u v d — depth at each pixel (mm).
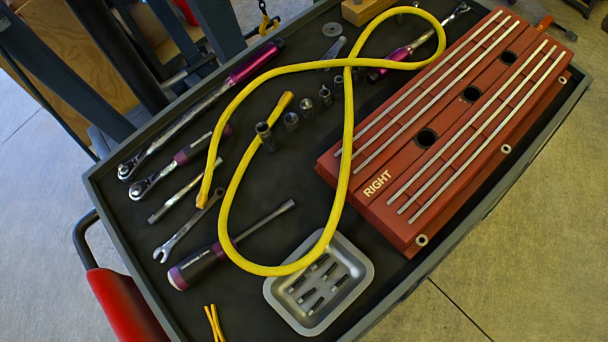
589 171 1340
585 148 1387
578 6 1703
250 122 621
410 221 454
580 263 1189
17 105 1972
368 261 475
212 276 512
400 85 617
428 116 522
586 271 1172
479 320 1168
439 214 500
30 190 1658
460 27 663
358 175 495
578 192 1310
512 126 498
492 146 488
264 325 474
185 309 495
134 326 484
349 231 518
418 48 634
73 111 1536
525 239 1267
